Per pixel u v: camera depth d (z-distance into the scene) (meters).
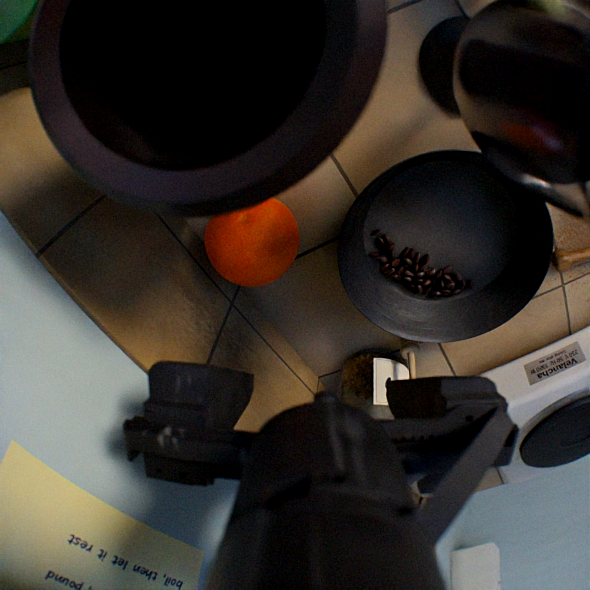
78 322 0.213
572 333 0.374
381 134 0.279
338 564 0.055
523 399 0.350
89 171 0.112
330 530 0.065
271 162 0.108
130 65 0.135
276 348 0.397
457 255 0.334
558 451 0.387
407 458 0.143
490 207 0.301
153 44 0.145
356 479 0.086
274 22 0.172
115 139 0.118
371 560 0.057
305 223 0.335
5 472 0.130
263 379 0.356
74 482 0.165
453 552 0.664
